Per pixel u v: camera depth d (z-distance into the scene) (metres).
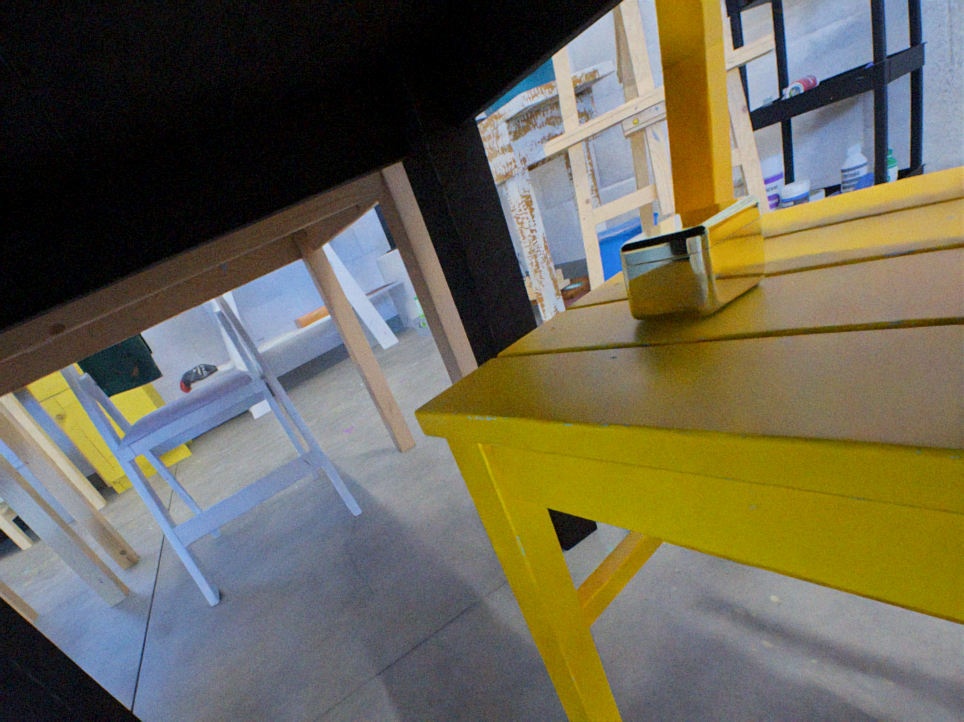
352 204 0.681
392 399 1.440
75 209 0.454
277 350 3.382
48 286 0.461
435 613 0.818
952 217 0.246
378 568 1.007
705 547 0.234
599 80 1.747
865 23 1.204
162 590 1.365
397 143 0.561
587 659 0.447
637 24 1.168
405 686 0.710
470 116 0.515
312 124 0.518
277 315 3.320
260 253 1.204
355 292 3.086
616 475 0.251
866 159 1.288
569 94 1.274
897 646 0.490
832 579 0.192
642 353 0.261
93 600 1.518
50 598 1.706
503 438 0.275
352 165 0.547
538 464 0.298
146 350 1.263
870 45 1.220
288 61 0.406
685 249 0.250
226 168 0.496
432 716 0.648
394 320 3.687
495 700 0.629
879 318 0.193
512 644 0.695
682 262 0.255
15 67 0.260
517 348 0.367
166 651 1.073
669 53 0.410
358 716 0.699
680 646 0.588
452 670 0.700
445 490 1.180
